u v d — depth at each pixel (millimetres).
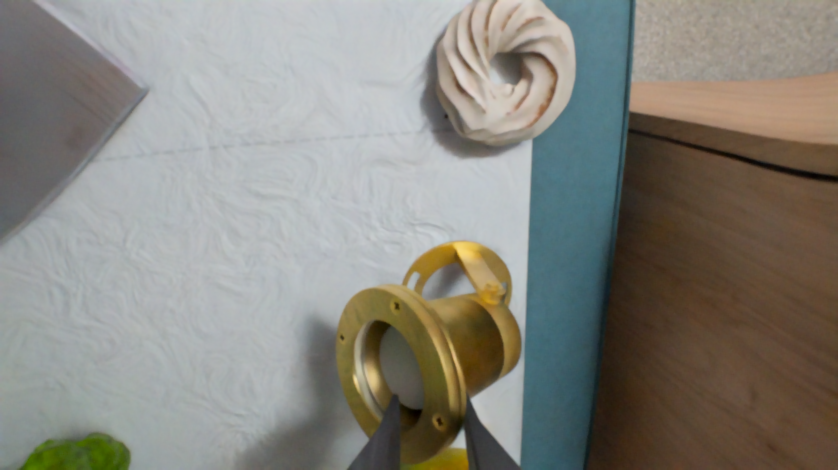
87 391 336
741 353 324
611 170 357
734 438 337
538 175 345
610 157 352
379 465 198
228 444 378
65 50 249
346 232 332
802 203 265
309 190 316
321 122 301
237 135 294
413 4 286
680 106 464
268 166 305
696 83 896
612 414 525
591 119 338
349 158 313
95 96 259
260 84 286
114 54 262
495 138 304
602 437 553
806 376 276
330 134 305
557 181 350
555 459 461
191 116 284
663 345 419
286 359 359
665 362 418
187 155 292
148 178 292
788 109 423
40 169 268
